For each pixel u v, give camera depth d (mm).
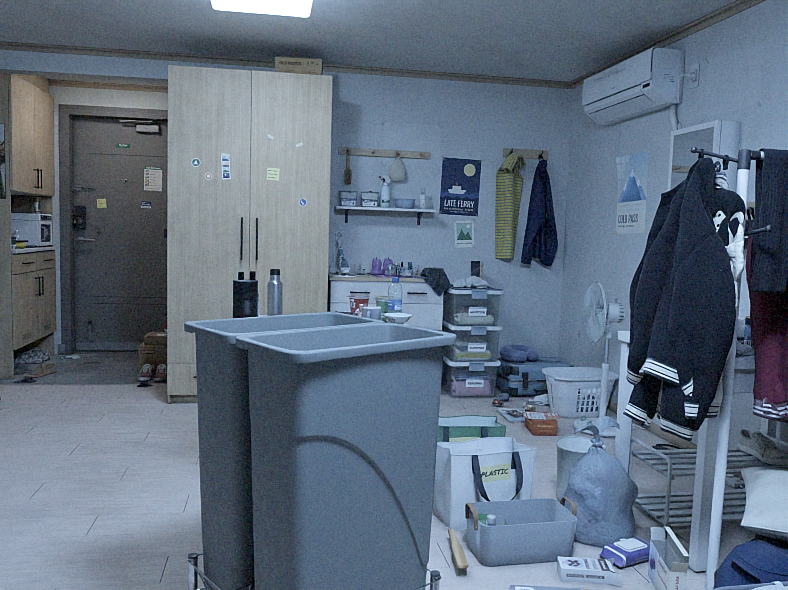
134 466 3184
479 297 4630
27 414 3974
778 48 3040
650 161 4079
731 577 1937
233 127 4207
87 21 3943
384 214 5018
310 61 4369
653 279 2096
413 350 1660
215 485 1767
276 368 1500
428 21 3764
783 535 1998
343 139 4914
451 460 2565
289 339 1709
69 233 5763
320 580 1553
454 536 2449
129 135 5887
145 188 5951
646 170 4120
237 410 1689
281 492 1523
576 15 3576
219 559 1781
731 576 1938
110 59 4592
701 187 2043
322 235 4365
